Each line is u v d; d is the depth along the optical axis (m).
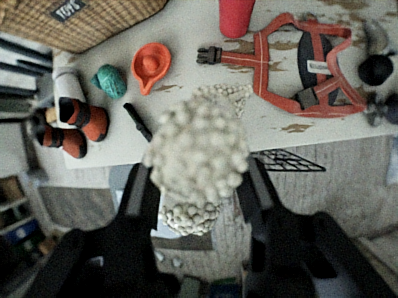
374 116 0.178
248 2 0.123
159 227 0.700
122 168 0.658
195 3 0.198
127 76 0.238
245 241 1.002
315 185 0.859
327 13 0.169
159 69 0.223
